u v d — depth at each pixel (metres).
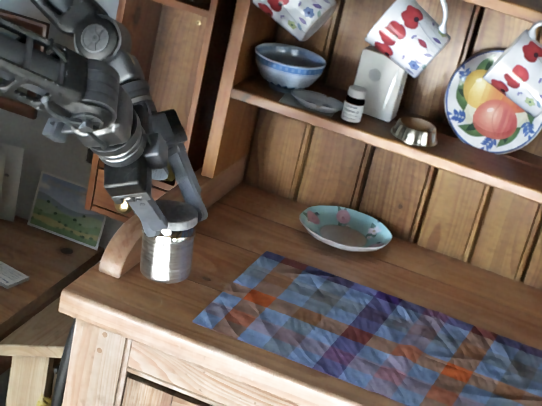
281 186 2.309
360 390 1.811
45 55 1.509
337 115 2.080
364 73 2.082
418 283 2.127
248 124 2.247
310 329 1.928
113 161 1.648
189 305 1.923
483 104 2.087
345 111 2.052
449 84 2.084
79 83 1.519
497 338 2.016
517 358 1.973
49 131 1.660
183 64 2.306
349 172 2.249
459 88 2.086
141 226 1.984
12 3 2.400
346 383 1.820
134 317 1.865
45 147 2.498
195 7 2.092
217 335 1.865
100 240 2.535
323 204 2.291
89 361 1.947
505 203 2.162
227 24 2.150
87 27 1.802
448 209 2.206
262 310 1.949
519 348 2.002
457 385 1.871
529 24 2.028
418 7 1.911
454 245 2.228
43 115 2.472
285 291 2.013
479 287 2.159
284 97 2.103
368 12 2.122
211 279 2.004
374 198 2.250
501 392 1.877
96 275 1.947
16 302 2.292
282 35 2.195
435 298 2.093
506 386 1.895
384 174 2.225
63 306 1.900
